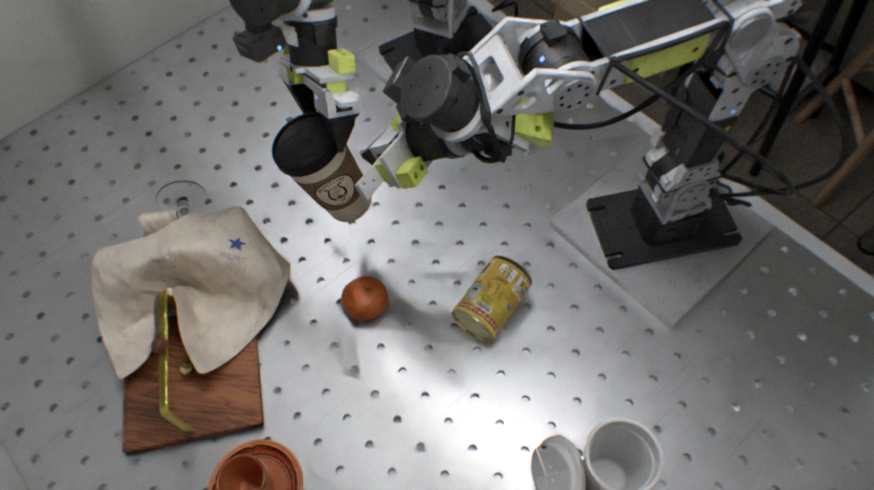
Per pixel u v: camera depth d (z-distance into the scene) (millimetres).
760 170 1991
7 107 1209
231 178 1175
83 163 1207
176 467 943
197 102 1267
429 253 1085
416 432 949
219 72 1296
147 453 954
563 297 1036
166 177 1183
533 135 685
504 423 949
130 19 1256
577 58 631
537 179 1142
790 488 890
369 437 949
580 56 635
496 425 960
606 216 1069
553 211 1110
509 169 1156
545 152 1168
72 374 1017
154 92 1280
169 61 1316
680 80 686
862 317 997
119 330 1017
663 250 1035
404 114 640
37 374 1020
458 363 994
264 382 995
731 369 970
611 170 1122
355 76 1287
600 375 985
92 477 942
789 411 949
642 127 1187
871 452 907
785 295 1020
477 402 965
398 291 1055
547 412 953
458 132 655
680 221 983
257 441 934
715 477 901
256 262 1002
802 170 2011
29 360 1031
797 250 1054
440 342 1011
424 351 1006
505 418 952
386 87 687
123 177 1188
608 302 1028
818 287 1023
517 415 953
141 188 1174
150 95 1276
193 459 947
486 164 1162
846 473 896
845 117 2095
